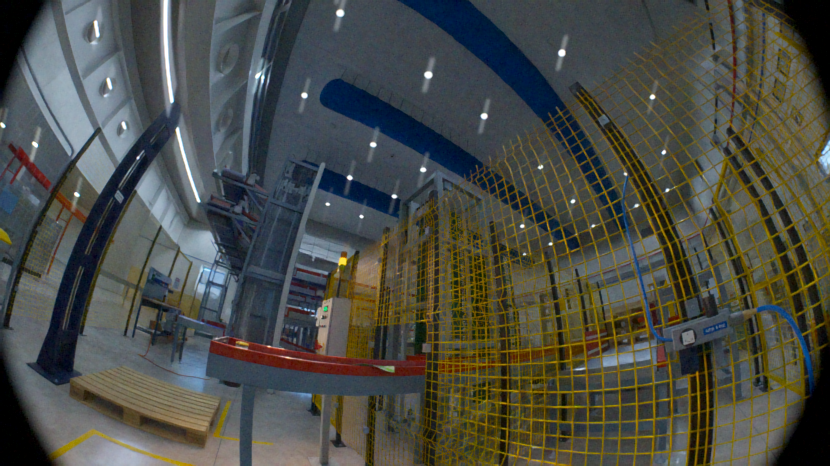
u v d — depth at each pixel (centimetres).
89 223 76.3
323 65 689.6
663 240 41.1
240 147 632.7
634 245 1246.7
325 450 117.9
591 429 101.2
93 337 108.4
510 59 522.6
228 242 475.9
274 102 778.5
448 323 231.9
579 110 767.0
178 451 57.0
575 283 282.8
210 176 504.0
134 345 185.1
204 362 299.5
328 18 536.6
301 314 370.5
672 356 120.6
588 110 69.1
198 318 612.0
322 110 868.2
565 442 130.0
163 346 269.4
